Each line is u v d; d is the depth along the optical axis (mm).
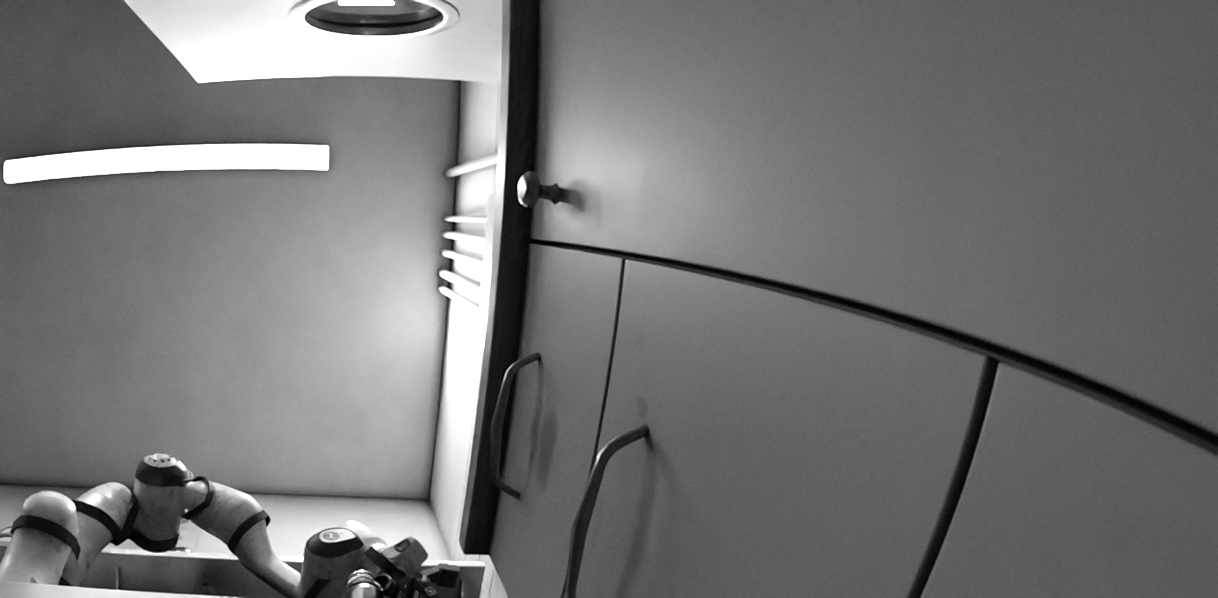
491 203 1301
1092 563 71
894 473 145
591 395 399
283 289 2345
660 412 308
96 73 1992
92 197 2197
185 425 2572
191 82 2018
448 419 2338
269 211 2224
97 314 2387
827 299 193
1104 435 68
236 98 2046
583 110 374
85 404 2539
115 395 2523
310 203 2210
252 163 2085
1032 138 74
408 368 2460
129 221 2238
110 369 2479
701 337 264
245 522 1297
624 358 349
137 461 2639
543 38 427
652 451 317
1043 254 80
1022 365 102
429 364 2451
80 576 1128
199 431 2582
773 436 212
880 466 152
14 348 2441
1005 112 80
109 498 1240
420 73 1375
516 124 478
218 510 1311
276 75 1413
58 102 2035
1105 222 58
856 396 163
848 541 167
